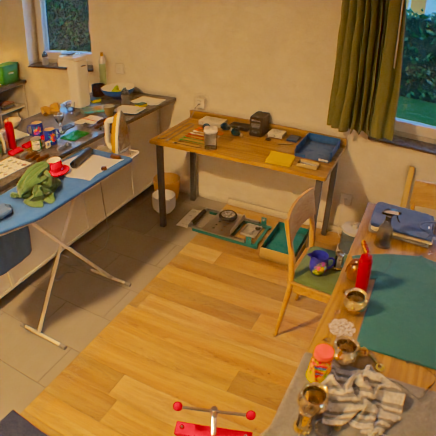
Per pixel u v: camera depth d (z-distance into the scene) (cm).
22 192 212.9
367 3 245.4
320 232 357.0
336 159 295.6
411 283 184.3
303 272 238.7
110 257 324.0
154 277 305.5
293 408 132.0
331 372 138.2
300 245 322.7
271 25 300.5
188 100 362.3
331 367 142.2
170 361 242.0
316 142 320.6
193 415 211.7
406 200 307.8
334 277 235.1
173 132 331.8
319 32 287.6
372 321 164.8
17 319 265.2
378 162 313.3
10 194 218.6
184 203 394.0
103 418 207.8
